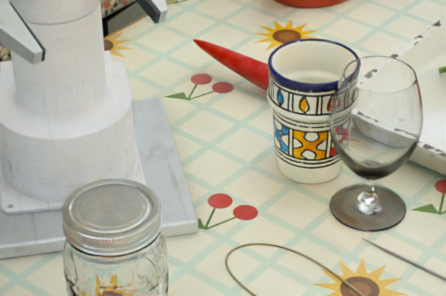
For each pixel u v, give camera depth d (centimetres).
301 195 104.5
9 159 99.9
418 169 107.8
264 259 97.2
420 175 107.0
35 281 95.0
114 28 166.5
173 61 124.0
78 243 80.5
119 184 84.5
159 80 120.8
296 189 105.2
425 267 96.0
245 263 96.8
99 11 95.5
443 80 120.1
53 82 95.5
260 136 112.3
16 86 98.4
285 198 104.1
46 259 97.3
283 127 102.9
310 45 104.9
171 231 99.3
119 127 99.1
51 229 98.2
